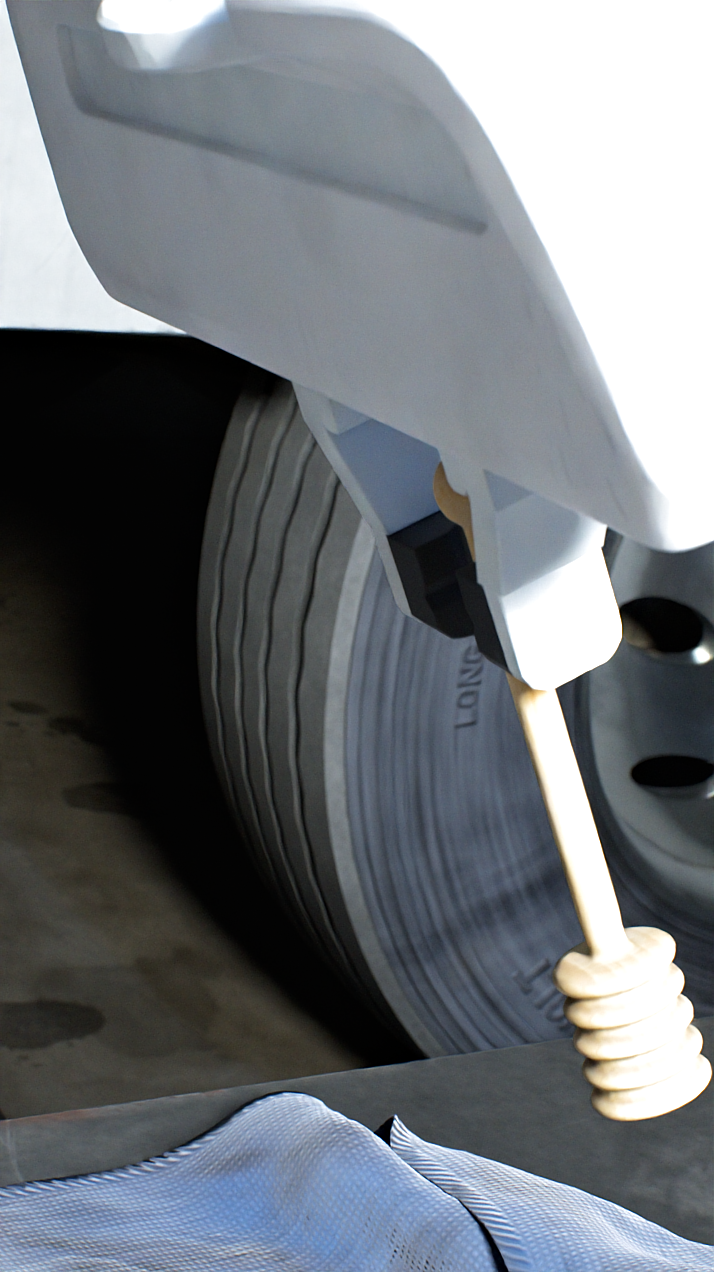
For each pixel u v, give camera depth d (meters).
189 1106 0.814
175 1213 0.756
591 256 0.325
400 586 0.459
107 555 3.850
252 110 0.407
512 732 2.225
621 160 0.325
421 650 2.154
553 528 0.417
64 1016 2.649
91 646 3.532
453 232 0.358
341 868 2.224
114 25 0.395
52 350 4.239
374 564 2.123
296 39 0.349
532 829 2.274
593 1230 0.708
